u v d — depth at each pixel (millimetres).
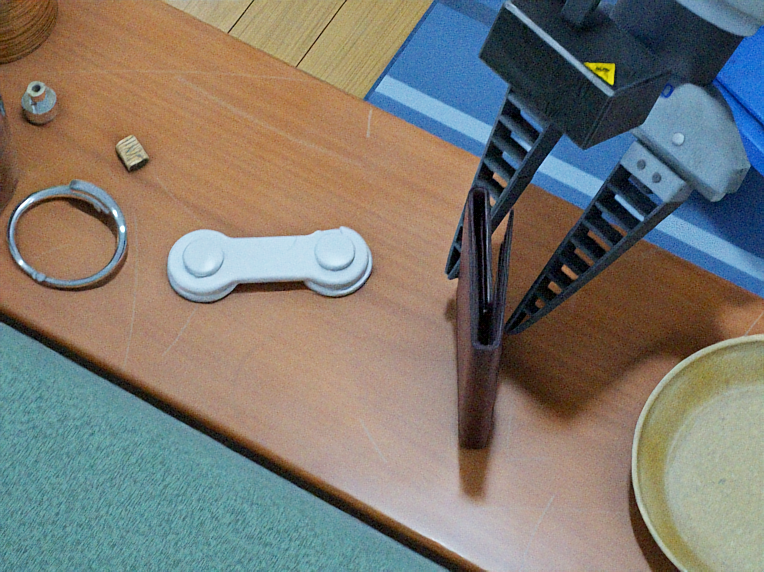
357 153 1013
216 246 965
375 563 841
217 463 867
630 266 982
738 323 966
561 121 792
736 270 1802
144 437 868
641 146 868
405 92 1897
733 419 935
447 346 958
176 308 967
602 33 802
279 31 1939
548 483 922
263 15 1949
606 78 776
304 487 933
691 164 850
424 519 912
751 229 1824
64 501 850
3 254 981
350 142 1017
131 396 909
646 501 898
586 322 965
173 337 958
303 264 966
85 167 1007
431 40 1928
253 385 946
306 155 1012
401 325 963
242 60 1042
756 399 941
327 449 929
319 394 944
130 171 1006
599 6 870
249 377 948
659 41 838
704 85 858
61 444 864
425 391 945
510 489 920
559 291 974
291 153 1013
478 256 923
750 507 913
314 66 1918
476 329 869
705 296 974
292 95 1031
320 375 949
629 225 880
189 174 1006
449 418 938
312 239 974
